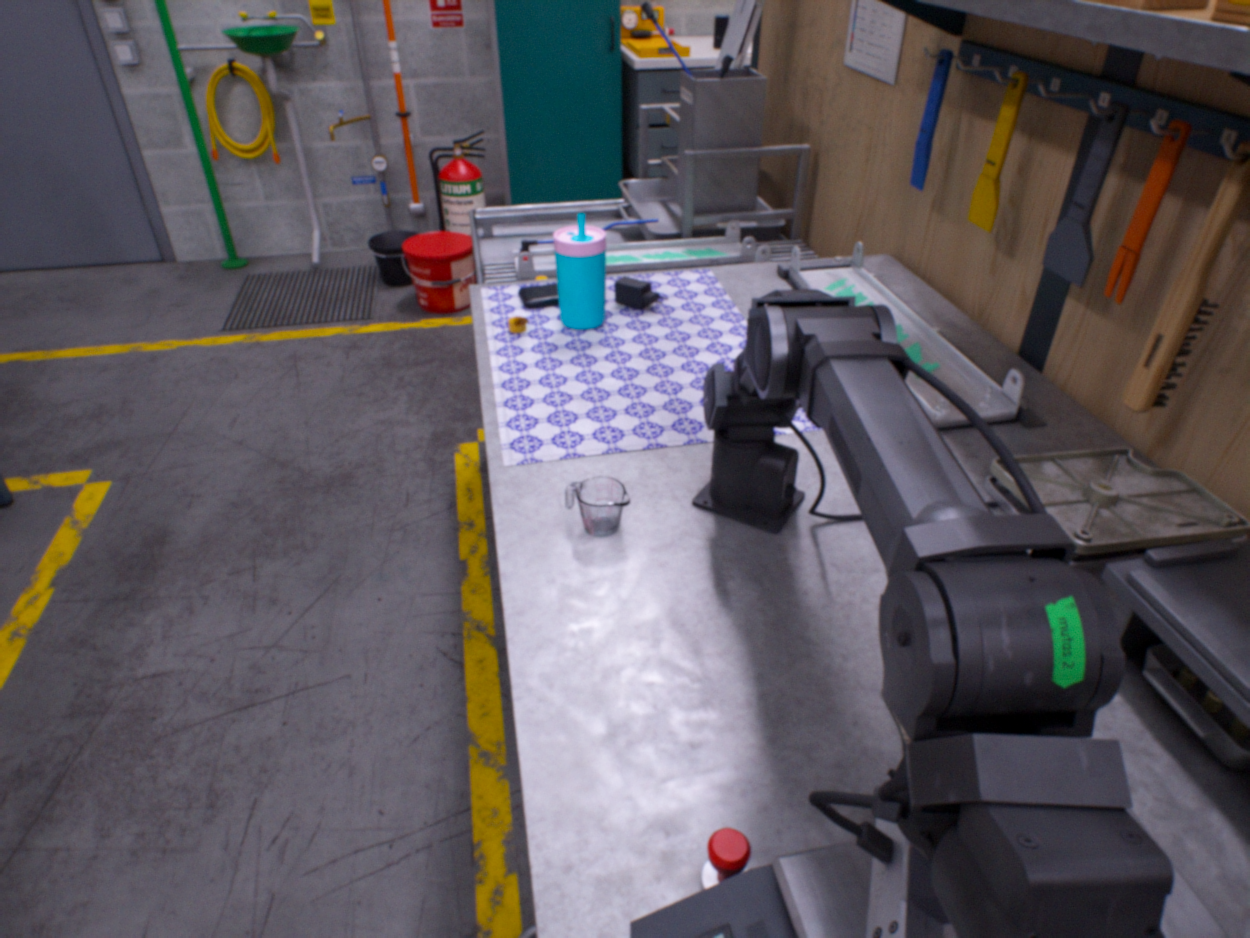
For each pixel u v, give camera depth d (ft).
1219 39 2.027
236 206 12.658
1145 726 2.169
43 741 5.630
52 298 11.752
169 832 5.087
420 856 4.964
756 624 2.469
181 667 6.169
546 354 3.896
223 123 11.997
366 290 11.977
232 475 8.199
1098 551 2.606
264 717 5.797
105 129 11.759
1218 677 1.951
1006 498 2.969
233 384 9.712
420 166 12.867
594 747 2.113
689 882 1.825
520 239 6.995
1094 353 3.488
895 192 4.942
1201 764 2.075
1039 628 0.968
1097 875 0.836
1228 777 2.045
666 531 2.827
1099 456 3.090
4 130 11.523
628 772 2.053
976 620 0.969
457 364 10.134
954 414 3.384
